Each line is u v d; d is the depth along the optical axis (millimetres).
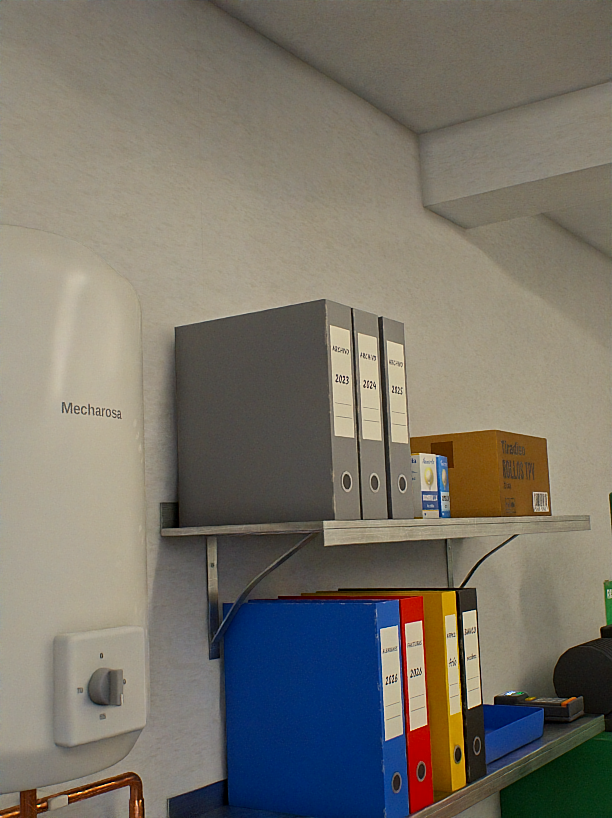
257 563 1749
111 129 1557
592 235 3370
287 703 1558
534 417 2890
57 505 944
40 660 915
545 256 3105
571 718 2162
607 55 2072
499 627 2547
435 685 1661
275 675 1575
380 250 2233
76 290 986
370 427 1530
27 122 1416
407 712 1535
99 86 1545
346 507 1451
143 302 1577
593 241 3443
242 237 1811
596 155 2200
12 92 1399
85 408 978
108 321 1018
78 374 977
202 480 1557
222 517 1530
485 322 2671
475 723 1721
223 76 1814
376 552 2085
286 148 1961
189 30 1745
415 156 2427
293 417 1474
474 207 2453
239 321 1543
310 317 1472
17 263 953
